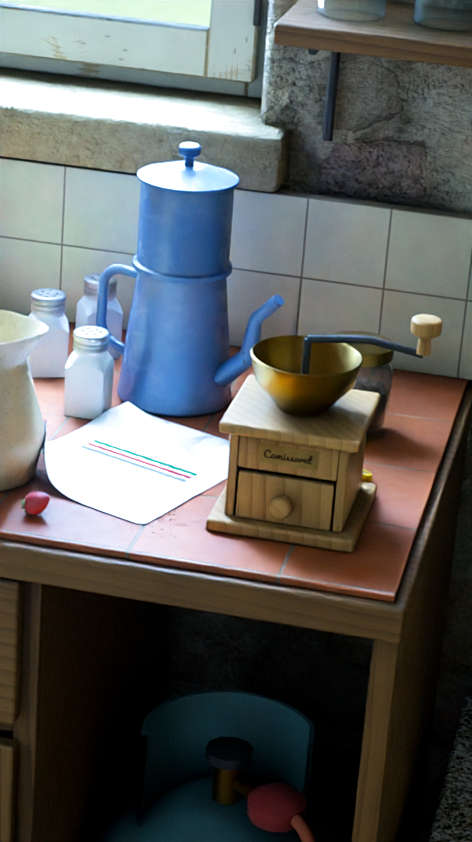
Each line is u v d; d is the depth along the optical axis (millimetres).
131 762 2685
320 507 2094
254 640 2817
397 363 2567
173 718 2446
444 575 2551
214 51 2603
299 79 2497
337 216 2517
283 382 2065
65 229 2598
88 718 2408
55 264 2618
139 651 2633
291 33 2267
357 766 2834
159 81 2664
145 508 2151
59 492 2176
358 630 2022
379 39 2249
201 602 2048
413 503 2213
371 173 2526
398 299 2538
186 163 2330
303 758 2429
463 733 2629
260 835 2366
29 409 2156
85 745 2414
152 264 2337
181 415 2379
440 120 2495
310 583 2029
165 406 2375
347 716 2796
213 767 2499
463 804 2479
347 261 2534
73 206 2585
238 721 2476
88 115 2531
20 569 2079
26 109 2544
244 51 2595
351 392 2172
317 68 2484
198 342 2359
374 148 2515
